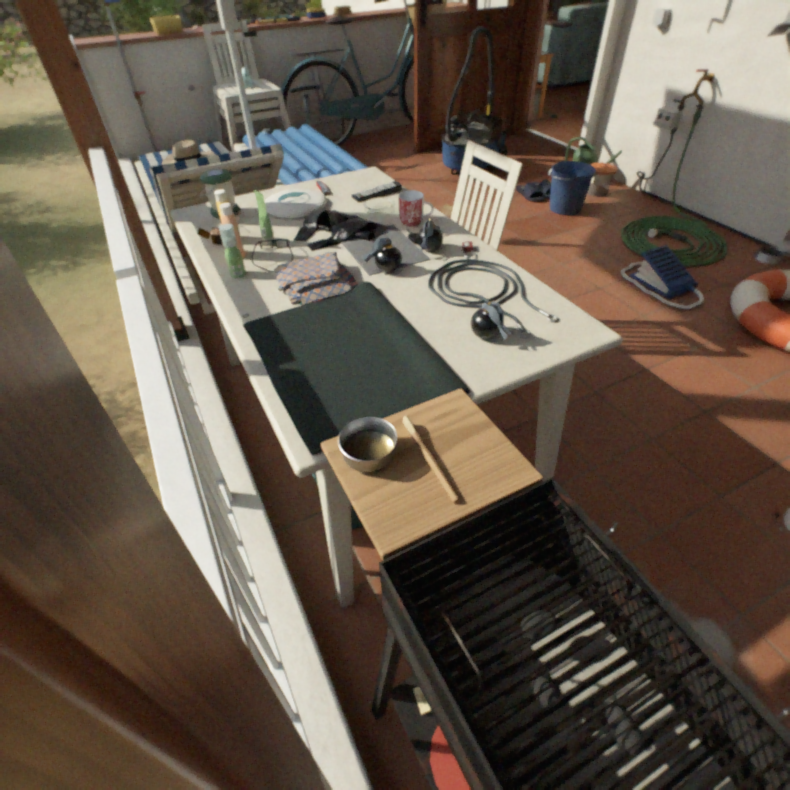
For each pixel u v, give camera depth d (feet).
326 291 4.489
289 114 13.546
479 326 3.906
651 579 4.989
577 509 2.582
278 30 13.040
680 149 10.728
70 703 0.268
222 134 13.568
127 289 3.259
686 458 6.078
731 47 9.246
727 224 10.374
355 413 3.434
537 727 2.309
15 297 0.366
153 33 12.247
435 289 4.598
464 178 6.947
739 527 5.384
